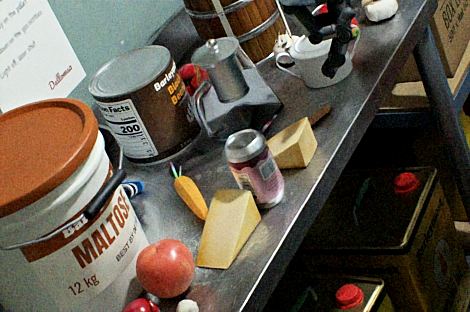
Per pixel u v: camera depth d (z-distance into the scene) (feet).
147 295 5.093
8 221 4.615
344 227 6.815
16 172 4.767
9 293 4.914
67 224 4.642
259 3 6.442
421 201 6.711
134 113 5.885
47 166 4.705
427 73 6.698
